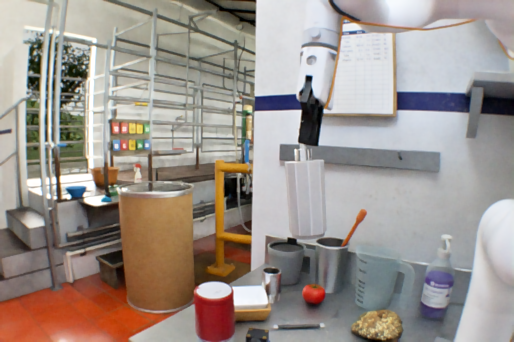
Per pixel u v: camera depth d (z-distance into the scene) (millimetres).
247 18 6731
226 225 4369
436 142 695
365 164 792
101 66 4095
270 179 977
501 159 606
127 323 1937
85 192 2765
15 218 2369
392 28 519
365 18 494
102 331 1801
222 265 2914
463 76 636
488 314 351
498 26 383
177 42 5271
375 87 747
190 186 2363
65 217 2398
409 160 726
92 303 2137
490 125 613
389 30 525
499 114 597
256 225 1023
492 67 591
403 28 476
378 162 772
